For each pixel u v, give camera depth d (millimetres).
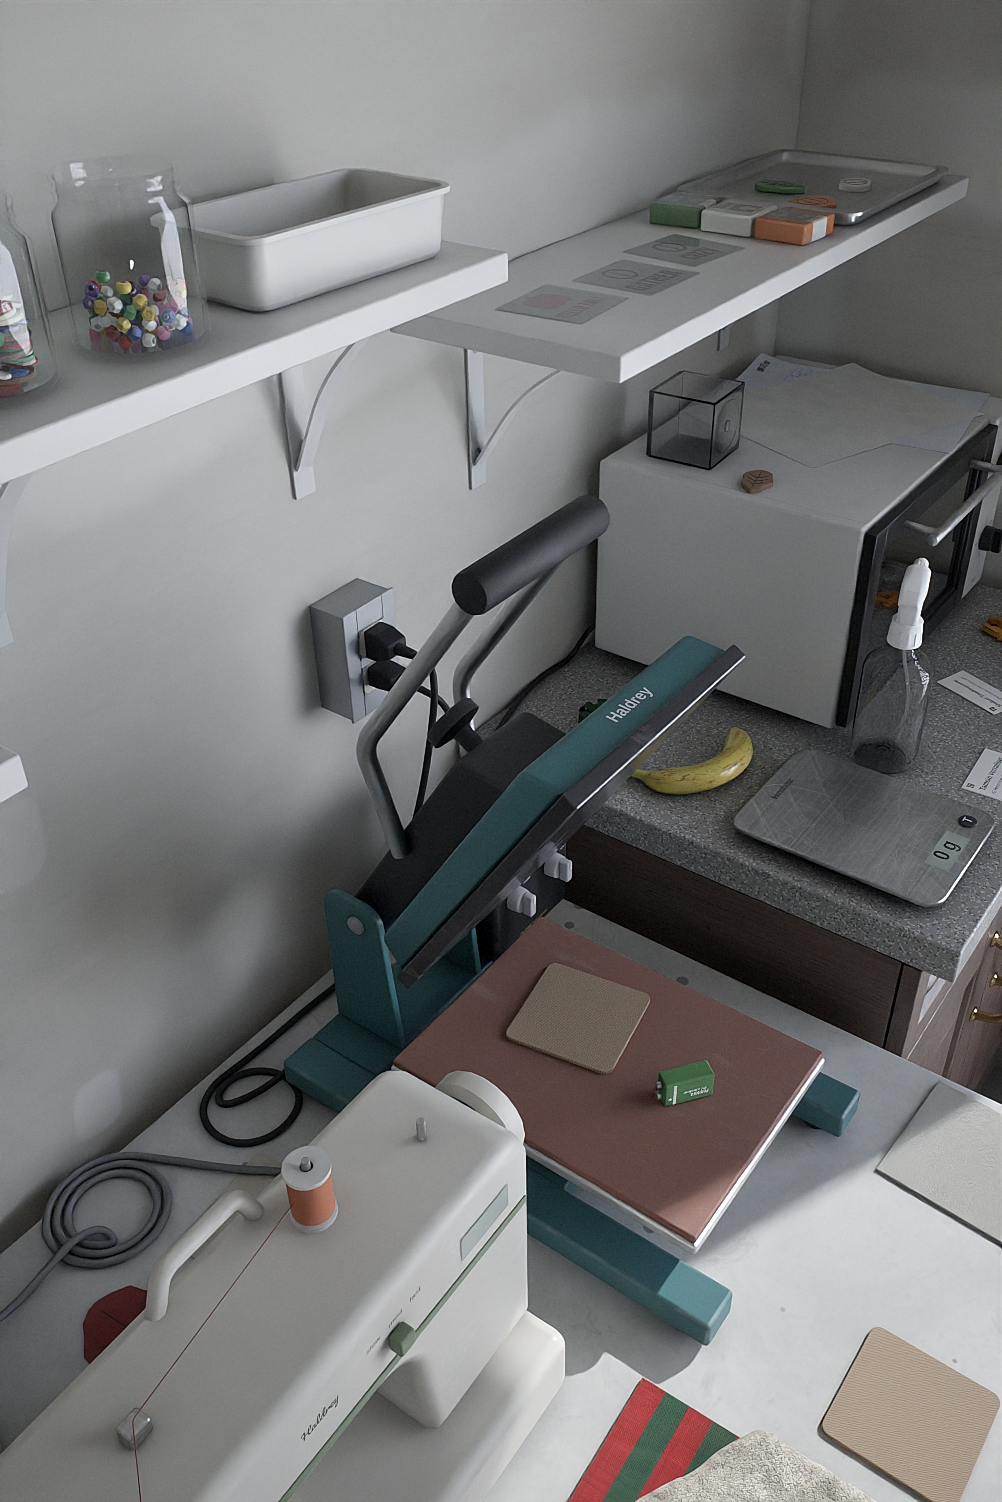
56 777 994
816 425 1509
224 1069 1236
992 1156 1135
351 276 879
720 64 1424
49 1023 1078
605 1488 914
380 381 1144
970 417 1521
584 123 1258
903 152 1559
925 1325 1012
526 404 1340
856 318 1693
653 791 1368
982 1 1434
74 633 961
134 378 741
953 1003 1437
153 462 967
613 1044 1123
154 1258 1072
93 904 1073
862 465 1415
